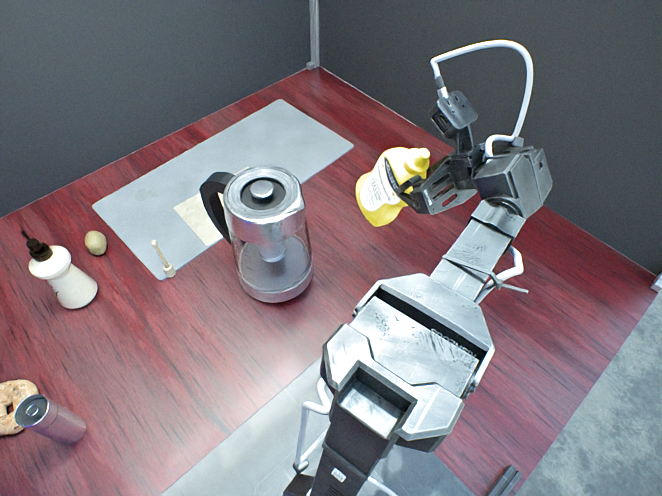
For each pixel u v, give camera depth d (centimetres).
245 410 71.2
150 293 84.2
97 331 79.3
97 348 77.3
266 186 66.5
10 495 63.2
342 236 93.2
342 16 113.9
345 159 107.9
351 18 111.9
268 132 113.1
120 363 75.7
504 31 83.5
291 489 47.3
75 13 81.1
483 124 99.5
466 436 69.1
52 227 93.8
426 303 32.6
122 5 85.9
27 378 73.8
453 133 52.5
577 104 80.8
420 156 61.2
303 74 130.3
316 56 130.1
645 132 74.6
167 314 81.6
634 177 80.4
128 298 83.5
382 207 71.6
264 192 65.8
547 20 76.5
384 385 27.4
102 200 98.1
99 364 75.5
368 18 107.6
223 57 109.7
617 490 132.8
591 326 81.0
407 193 64.2
